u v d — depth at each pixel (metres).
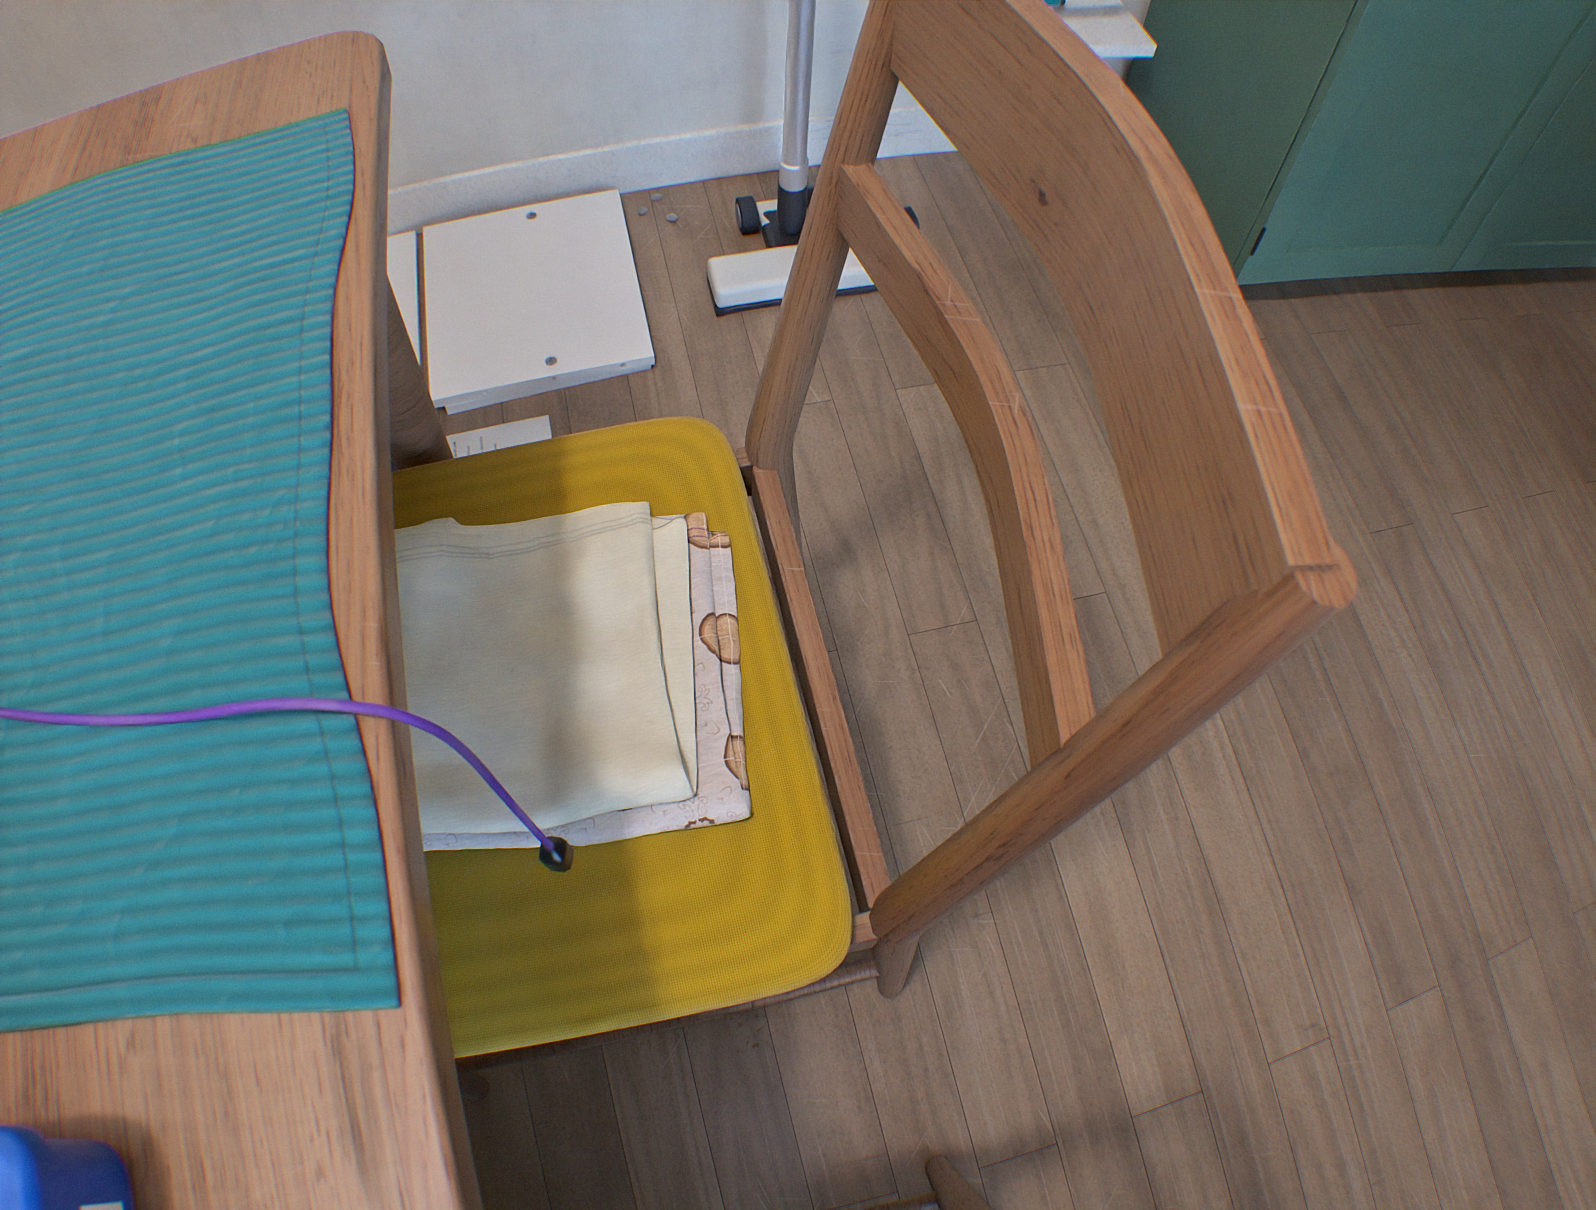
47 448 0.370
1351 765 1.120
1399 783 1.111
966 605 1.196
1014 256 1.446
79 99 1.045
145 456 0.369
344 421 0.379
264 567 0.348
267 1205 0.258
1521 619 1.216
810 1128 0.944
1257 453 0.270
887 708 1.138
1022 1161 0.931
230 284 0.408
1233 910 1.045
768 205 1.416
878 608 1.191
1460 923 1.035
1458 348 1.430
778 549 0.744
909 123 1.476
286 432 0.373
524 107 1.305
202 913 0.293
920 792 1.098
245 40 1.070
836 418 1.305
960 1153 0.935
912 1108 0.954
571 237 1.393
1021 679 0.446
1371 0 0.898
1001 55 0.384
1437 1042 0.974
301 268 0.411
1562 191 1.256
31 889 0.291
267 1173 0.262
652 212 1.461
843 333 1.367
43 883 0.292
